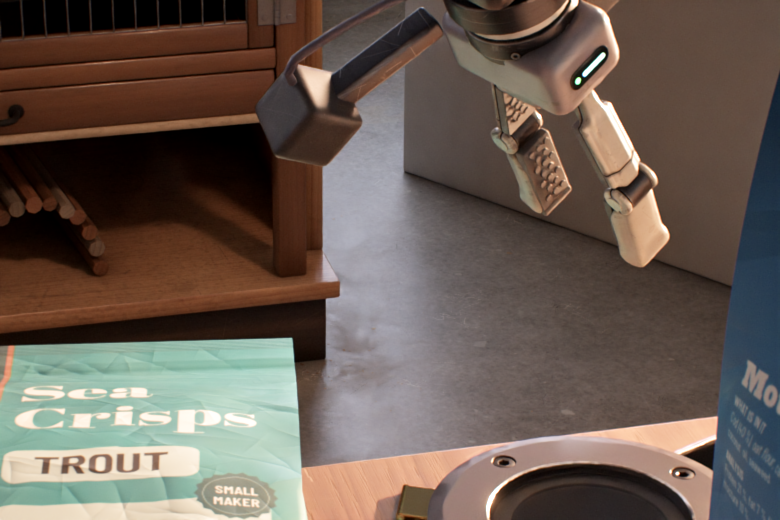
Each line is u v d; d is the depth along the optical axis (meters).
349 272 2.954
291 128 0.729
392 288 2.912
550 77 0.747
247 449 0.985
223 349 1.141
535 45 0.748
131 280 2.658
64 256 2.716
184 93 2.535
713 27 2.802
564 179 0.858
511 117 0.820
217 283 2.652
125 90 2.516
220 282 2.655
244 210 2.840
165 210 2.838
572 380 2.693
